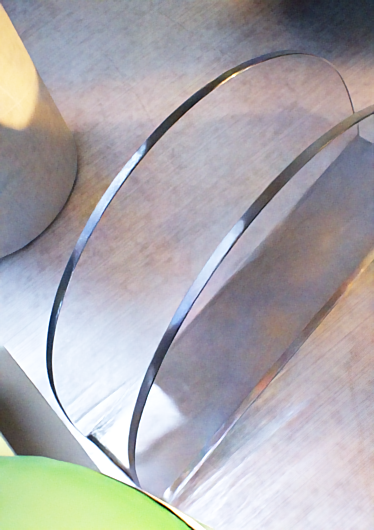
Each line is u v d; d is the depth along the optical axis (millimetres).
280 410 227
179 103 296
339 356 230
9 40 231
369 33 288
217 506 218
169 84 302
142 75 309
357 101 275
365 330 232
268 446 223
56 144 269
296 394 228
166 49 312
